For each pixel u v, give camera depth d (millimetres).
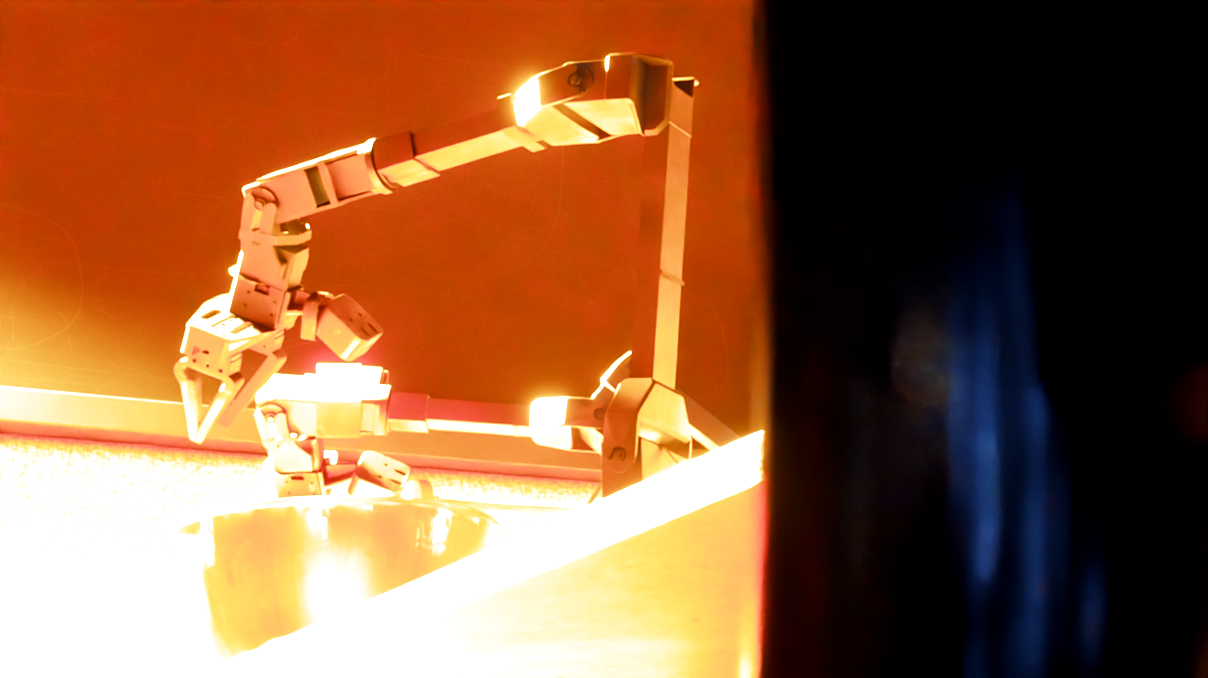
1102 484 212
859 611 212
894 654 210
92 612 3297
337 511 2497
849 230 219
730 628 2138
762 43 233
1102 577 211
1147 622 212
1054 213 212
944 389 213
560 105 2424
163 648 3329
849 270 219
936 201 217
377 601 2117
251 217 2501
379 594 2508
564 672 2287
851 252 219
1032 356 213
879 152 219
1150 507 214
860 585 212
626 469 2300
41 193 3505
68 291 3493
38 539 3288
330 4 3772
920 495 212
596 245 3891
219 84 3663
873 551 212
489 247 3806
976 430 212
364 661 2193
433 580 2042
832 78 223
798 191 224
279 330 2540
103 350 3497
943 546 211
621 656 2229
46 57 3551
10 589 3255
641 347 2351
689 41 4050
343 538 2497
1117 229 205
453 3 3868
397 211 3749
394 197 3752
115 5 3615
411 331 3717
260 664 2287
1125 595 211
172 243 3577
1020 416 212
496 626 2082
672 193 2390
